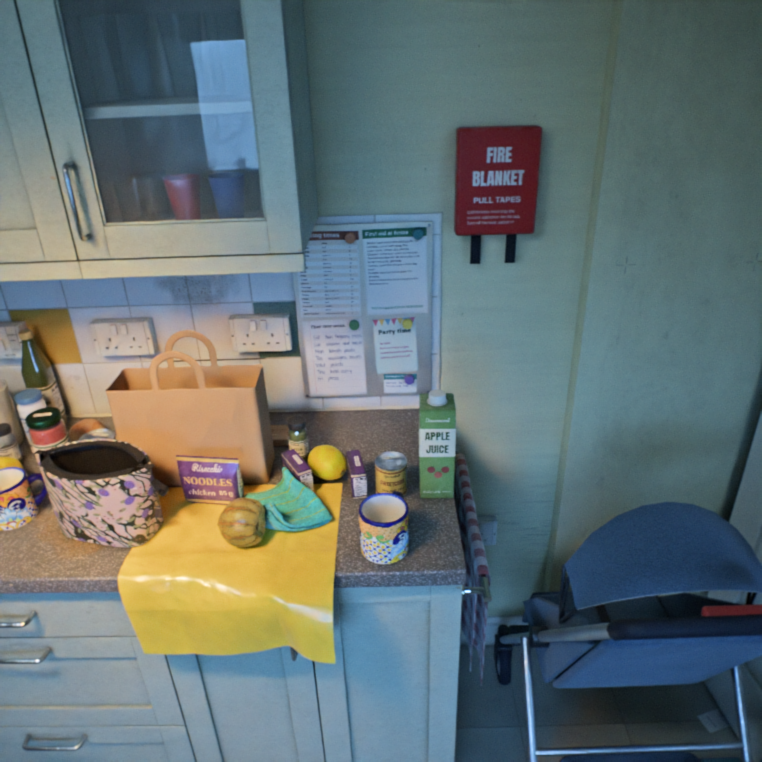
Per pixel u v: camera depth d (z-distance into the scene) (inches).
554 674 53.93
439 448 49.54
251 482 54.23
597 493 68.08
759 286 57.28
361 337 61.44
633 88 49.65
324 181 55.21
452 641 49.35
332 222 56.63
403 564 45.29
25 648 49.73
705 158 52.11
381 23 49.59
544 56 50.69
